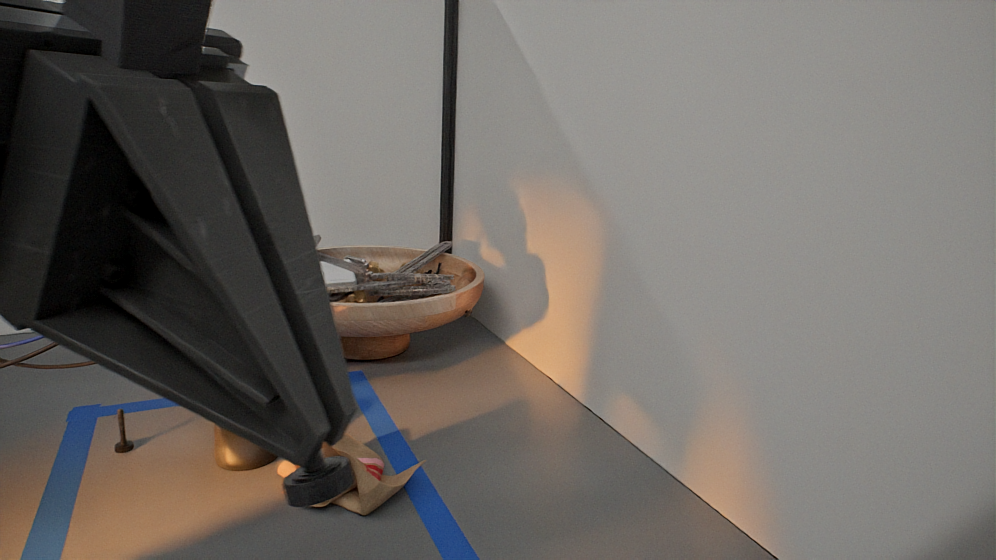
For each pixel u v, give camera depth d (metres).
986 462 0.428
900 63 0.460
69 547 0.566
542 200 0.935
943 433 0.451
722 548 0.600
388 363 0.976
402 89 1.176
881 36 0.471
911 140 0.457
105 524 0.596
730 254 0.615
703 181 0.641
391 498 0.651
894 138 0.467
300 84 1.104
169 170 0.147
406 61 1.167
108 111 0.139
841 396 0.519
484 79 1.085
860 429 0.507
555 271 0.915
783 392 0.570
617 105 0.759
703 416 0.664
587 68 0.809
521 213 0.996
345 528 0.604
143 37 0.158
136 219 0.163
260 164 0.173
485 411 0.840
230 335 0.168
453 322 1.166
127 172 0.159
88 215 0.156
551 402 0.874
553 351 0.935
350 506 0.625
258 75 1.075
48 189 0.148
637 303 0.750
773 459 0.586
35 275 0.156
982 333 0.424
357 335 0.868
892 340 0.478
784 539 0.581
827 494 0.538
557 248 0.905
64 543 0.570
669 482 0.701
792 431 0.565
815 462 0.546
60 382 0.870
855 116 0.493
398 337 1.006
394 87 1.170
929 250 0.450
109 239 0.166
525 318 1.008
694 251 0.659
